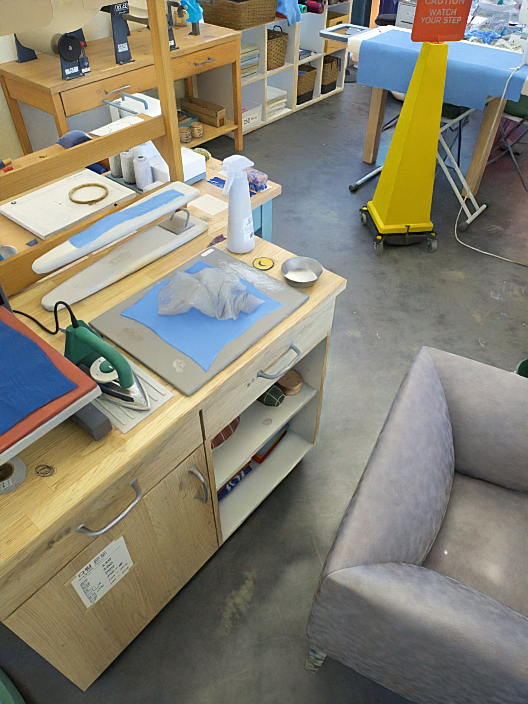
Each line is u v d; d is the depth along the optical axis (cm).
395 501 104.0
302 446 184.1
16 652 145.3
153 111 174.0
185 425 106.9
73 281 126.6
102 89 275.2
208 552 153.2
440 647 86.8
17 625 93.5
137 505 107.0
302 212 322.0
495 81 247.9
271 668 143.3
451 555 118.2
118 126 141.2
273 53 392.5
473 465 129.9
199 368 107.6
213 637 148.9
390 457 109.7
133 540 112.9
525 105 326.0
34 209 163.2
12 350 91.4
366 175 359.2
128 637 136.5
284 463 179.0
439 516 113.2
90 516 95.4
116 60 279.7
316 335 138.8
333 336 241.0
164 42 126.5
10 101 289.6
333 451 195.3
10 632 149.1
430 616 86.8
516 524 122.5
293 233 304.5
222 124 369.7
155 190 149.8
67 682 140.2
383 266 281.4
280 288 127.2
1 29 102.4
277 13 370.1
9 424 79.8
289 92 431.0
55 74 267.5
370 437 200.1
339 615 98.1
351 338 240.1
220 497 165.3
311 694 138.9
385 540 99.2
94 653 124.8
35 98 270.6
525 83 241.4
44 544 88.4
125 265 131.6
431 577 95.7
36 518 84.6
